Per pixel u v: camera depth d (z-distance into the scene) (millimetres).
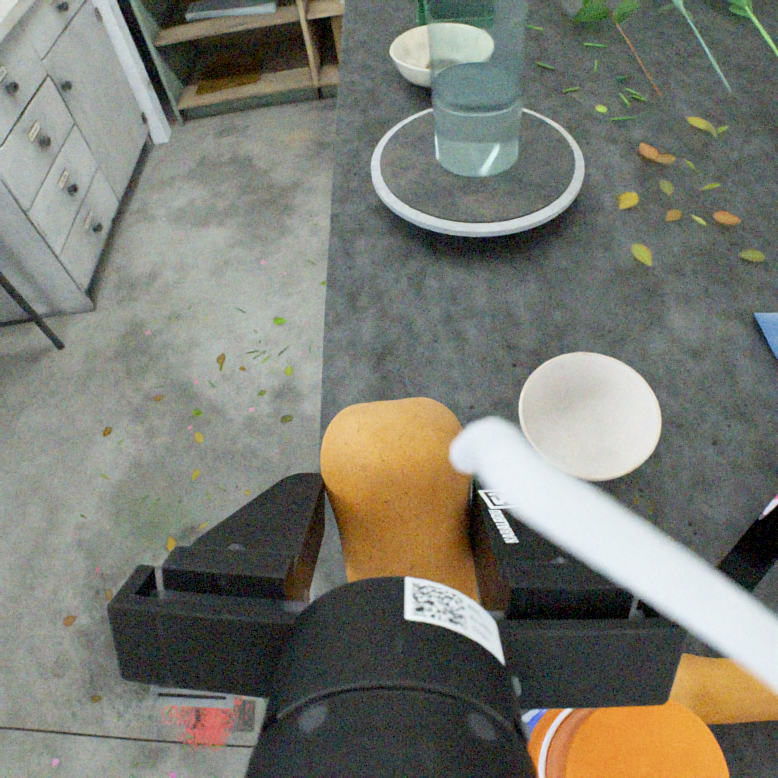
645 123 821
